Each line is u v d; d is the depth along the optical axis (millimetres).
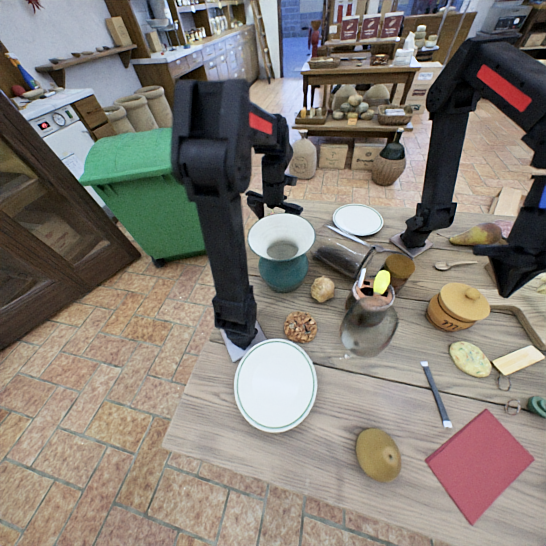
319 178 2323
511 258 341
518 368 431
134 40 2358
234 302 389
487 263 585
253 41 4584
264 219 528
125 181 1095
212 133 270
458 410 401
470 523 317
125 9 2180
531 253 325
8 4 1574
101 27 2179
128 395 1136
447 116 450
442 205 517
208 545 806
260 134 343
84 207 1305
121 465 963
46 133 1454
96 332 1371
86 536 839
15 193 1356
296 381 430
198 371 473
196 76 3228
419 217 552
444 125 458
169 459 966
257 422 384
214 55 3314
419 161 2408
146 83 2660
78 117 1620
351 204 776
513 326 490
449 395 417
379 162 2013
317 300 542
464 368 436
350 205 774
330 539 797
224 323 453
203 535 822
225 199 266
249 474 366
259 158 2696
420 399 416
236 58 3981
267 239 534
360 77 2096
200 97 256
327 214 774
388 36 2041
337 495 344
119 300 1511
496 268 385
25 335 1390
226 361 482
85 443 1021
